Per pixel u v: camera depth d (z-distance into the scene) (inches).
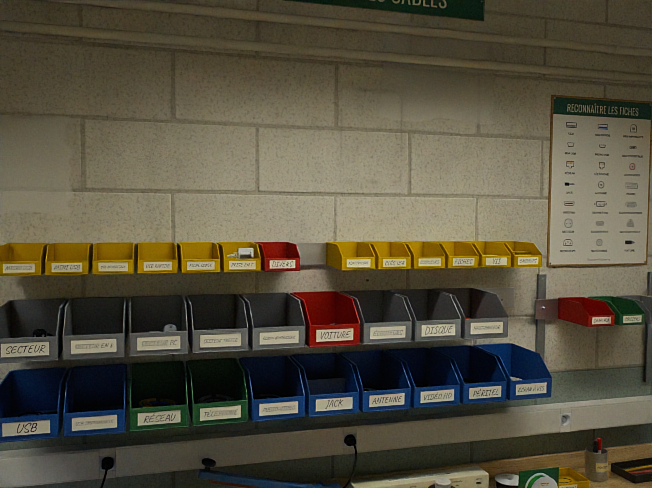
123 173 75.22
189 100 76.93
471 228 88.26
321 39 80.99
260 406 71.07
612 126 93.44
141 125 75.51
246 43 76.11
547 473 80.69
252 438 78.91
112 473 74.49
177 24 76.08
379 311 84.26
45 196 72.98
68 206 73.78
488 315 83.56
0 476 71.17
